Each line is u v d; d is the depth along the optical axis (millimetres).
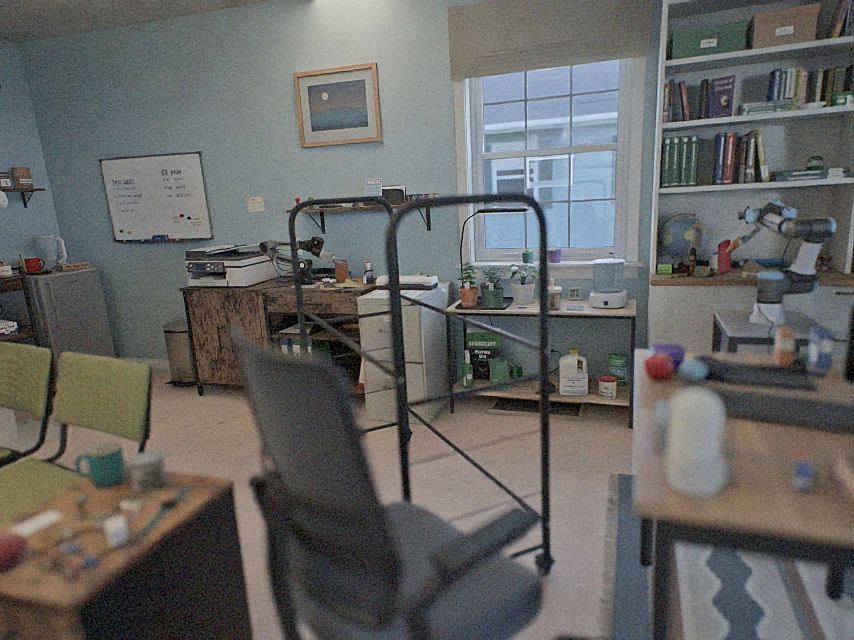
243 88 3771
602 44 2986
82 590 1117
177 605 1341
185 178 4070
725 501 985
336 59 3517
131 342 4628
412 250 3645
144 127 4099
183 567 1354
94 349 4306
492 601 1162
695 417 976
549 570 1928
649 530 1927
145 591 1251
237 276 3595
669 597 1051
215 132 3918
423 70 3359
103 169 4290
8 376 2326
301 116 3658
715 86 2719
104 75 4105
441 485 2568
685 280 2728
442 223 3537
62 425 2155
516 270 3224
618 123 3201
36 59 4267
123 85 4073
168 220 4206
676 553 2027
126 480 1539
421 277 3299
